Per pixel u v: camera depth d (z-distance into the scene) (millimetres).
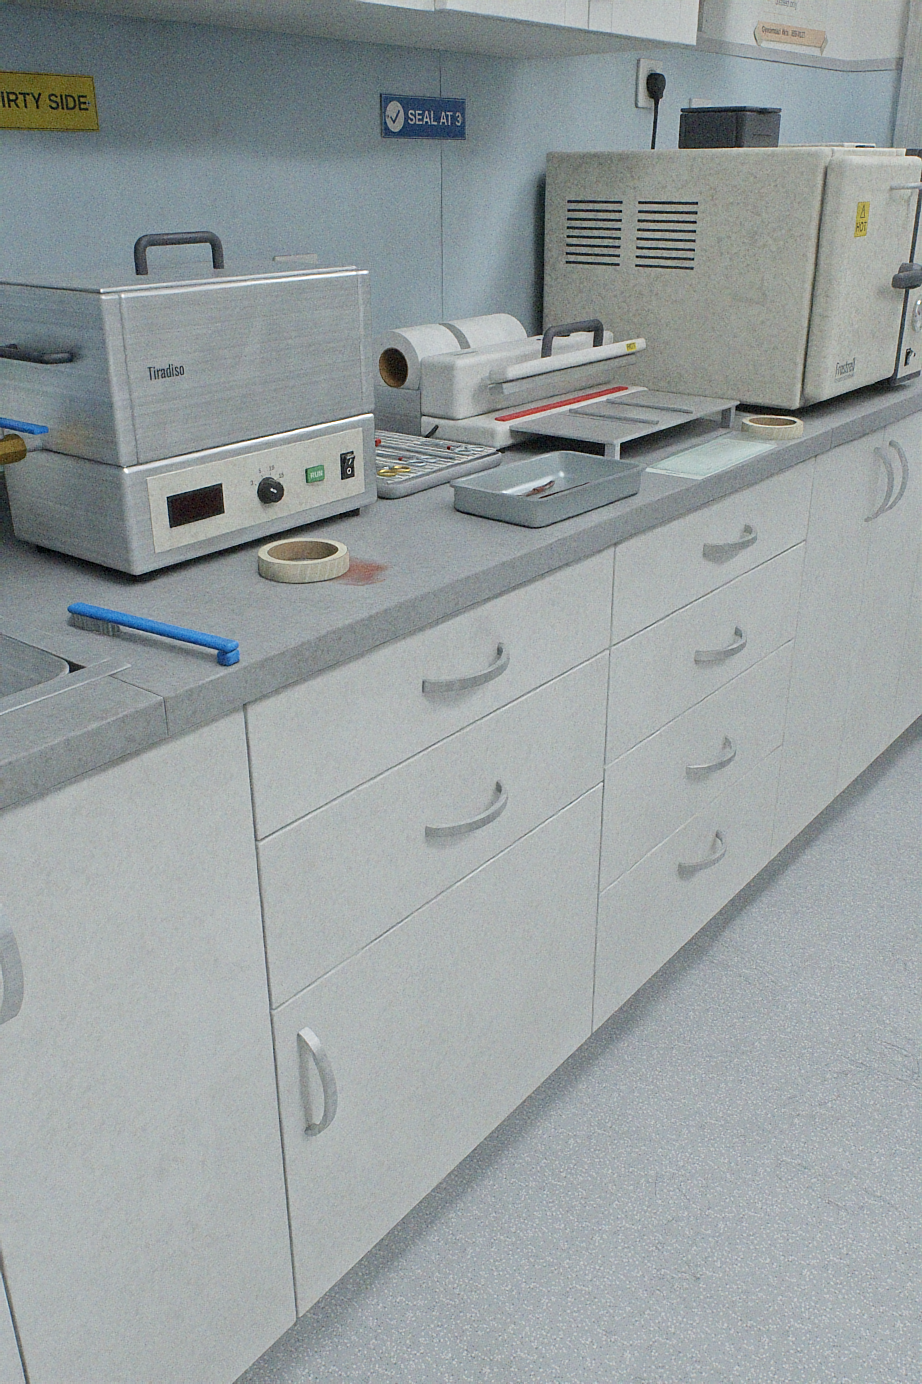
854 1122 1718
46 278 1153
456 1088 1465
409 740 1211
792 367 1873
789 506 1839
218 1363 1216
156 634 1001
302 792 1100
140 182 1465
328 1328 1417
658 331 1997
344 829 1163
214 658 986
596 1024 1747
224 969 1075
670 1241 1529
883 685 2463
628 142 2269
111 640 1024
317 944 1174
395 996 1307
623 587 1486
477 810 1346
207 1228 1148
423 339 1757
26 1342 995
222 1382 1230
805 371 1866
